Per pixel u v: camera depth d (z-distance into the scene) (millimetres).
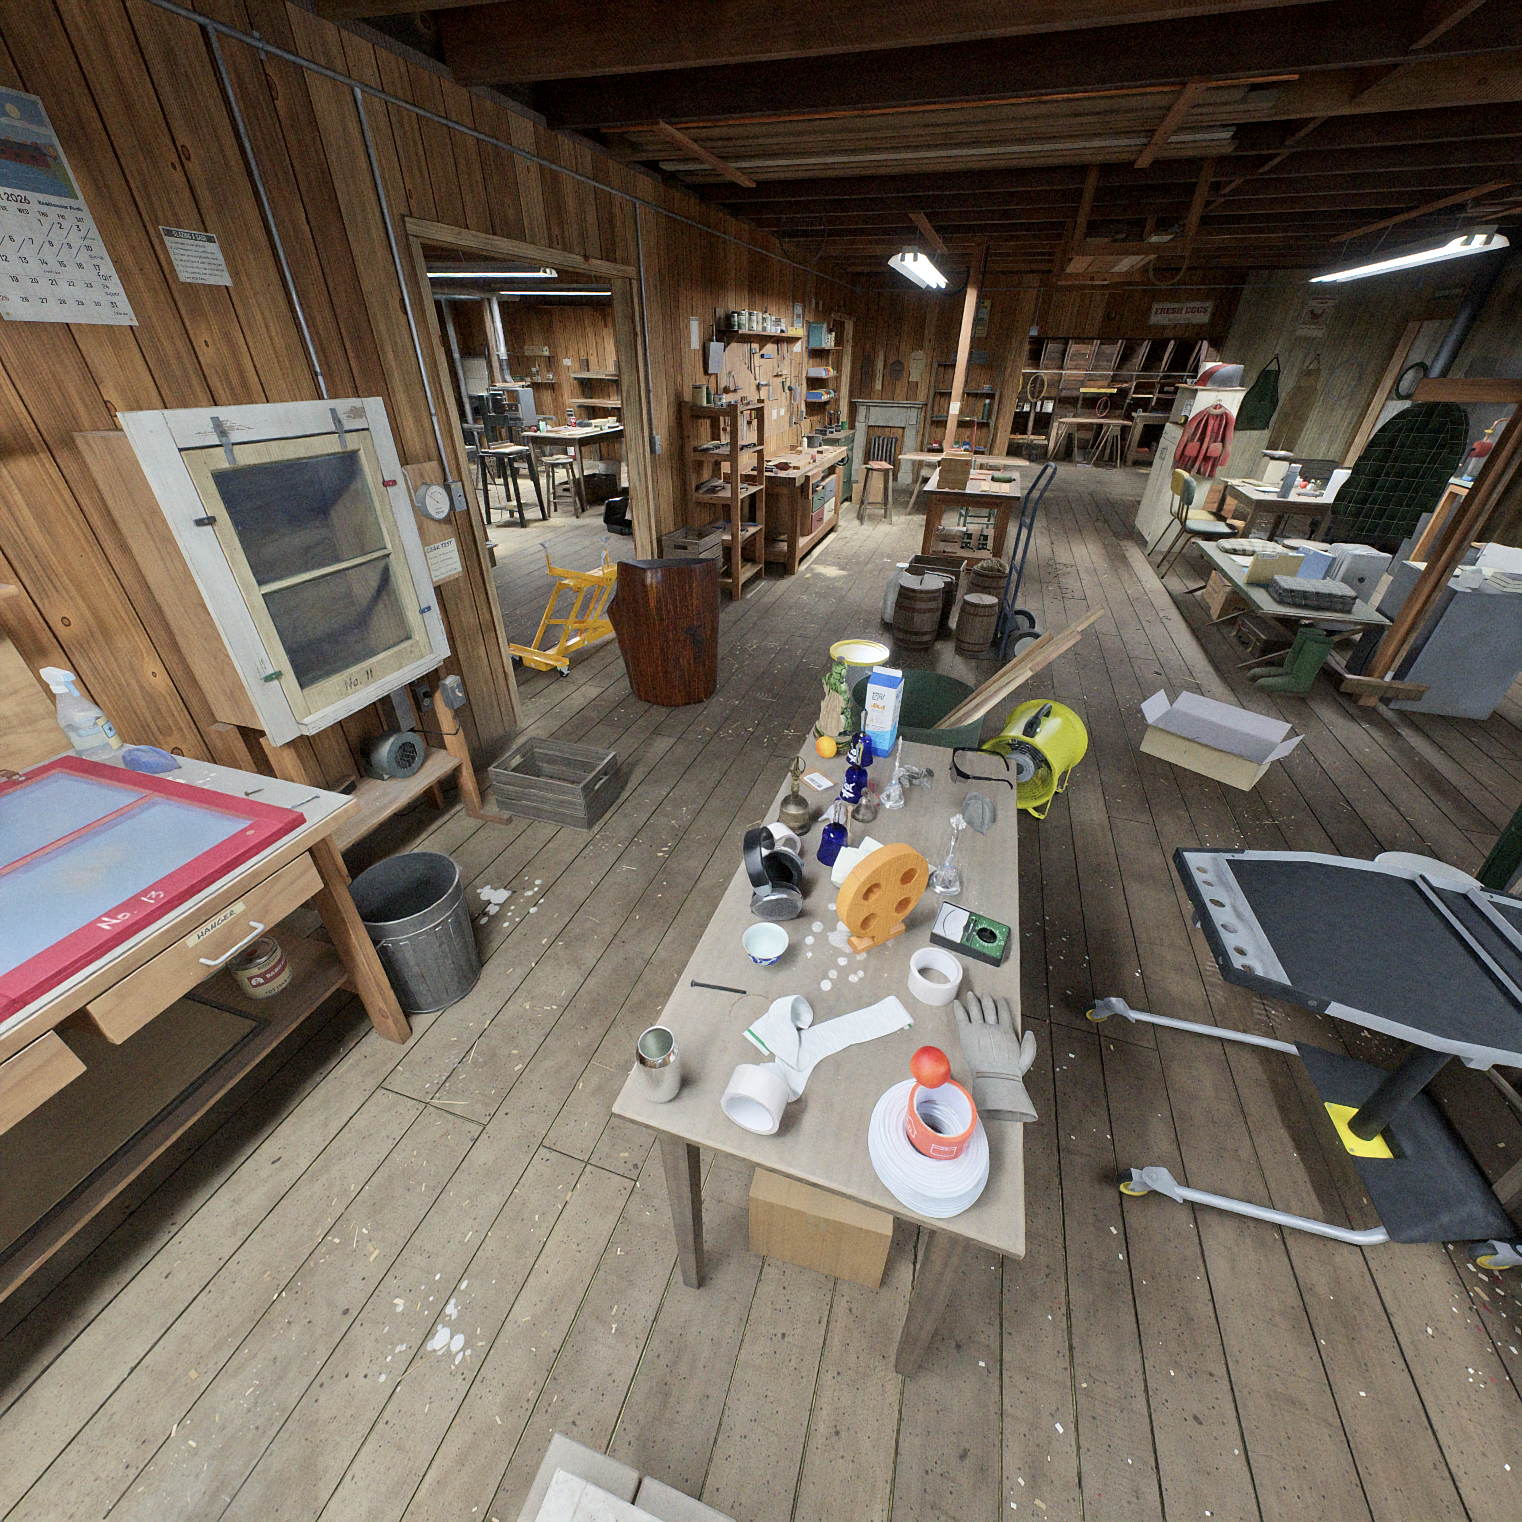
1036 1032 2009
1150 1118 1792
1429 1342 1405
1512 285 6217
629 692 3925
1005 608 4434
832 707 1880
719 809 2946
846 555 6615
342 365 2297
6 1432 1262
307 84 2049
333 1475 1215
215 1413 1283
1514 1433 1294
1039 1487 1215
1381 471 3466
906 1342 1248
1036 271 8362
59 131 1564
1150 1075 1897
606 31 2324
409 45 2366
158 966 1200
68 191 1592
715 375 5229
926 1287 1106
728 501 5018
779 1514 1181
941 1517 1181
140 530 1703
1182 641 4764
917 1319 1181
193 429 1574
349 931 1681
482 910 2399
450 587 2943
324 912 1670
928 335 9308
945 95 2581
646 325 4089
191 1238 1523
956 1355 1365
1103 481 10626
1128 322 8590
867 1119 1014
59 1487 1204
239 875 1314
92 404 1694
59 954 1104
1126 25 2357
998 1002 1181
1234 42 2304
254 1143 1700
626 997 2090
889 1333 1394
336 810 1499
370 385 2409
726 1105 985
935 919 1328
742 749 3390
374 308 2375
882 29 2114
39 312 1578
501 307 10900
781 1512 1183
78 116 1590
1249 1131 1770
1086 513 8504
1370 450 3450
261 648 1811
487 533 6781
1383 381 8016
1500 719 3806
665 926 2348
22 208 1526
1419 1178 1553
